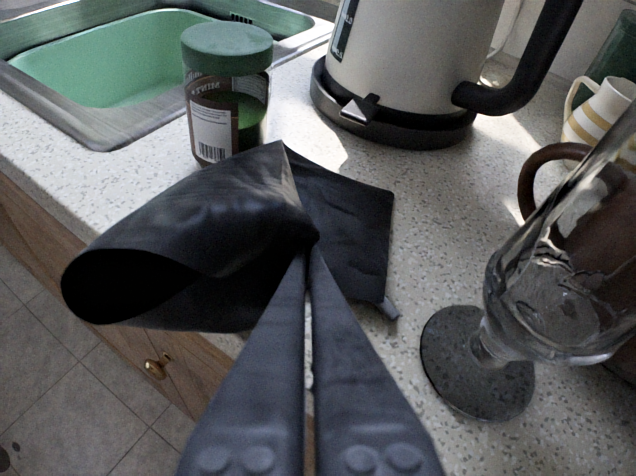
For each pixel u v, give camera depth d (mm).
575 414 191
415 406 185
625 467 173
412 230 268
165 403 981
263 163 197
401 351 204
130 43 590
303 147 315
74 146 277
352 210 256
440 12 258
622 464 174
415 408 184
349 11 295
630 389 205
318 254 152
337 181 278
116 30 558
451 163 332
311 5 572
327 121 347
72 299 106
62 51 500
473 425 182
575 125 333
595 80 401
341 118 334
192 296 129
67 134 286
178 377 526
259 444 50
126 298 137
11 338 1017
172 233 111
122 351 768
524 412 189
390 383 65
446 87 302
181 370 472
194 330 137
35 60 472
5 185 431
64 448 862
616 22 400
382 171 308
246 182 160
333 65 333
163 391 797
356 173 302
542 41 232
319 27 507
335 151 317
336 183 275
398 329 213
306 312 212
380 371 69
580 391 201
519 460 172
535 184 331
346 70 318
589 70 433
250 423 54
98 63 557
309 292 221
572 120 338
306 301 217
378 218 258
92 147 276
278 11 557
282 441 51
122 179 261
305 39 470
